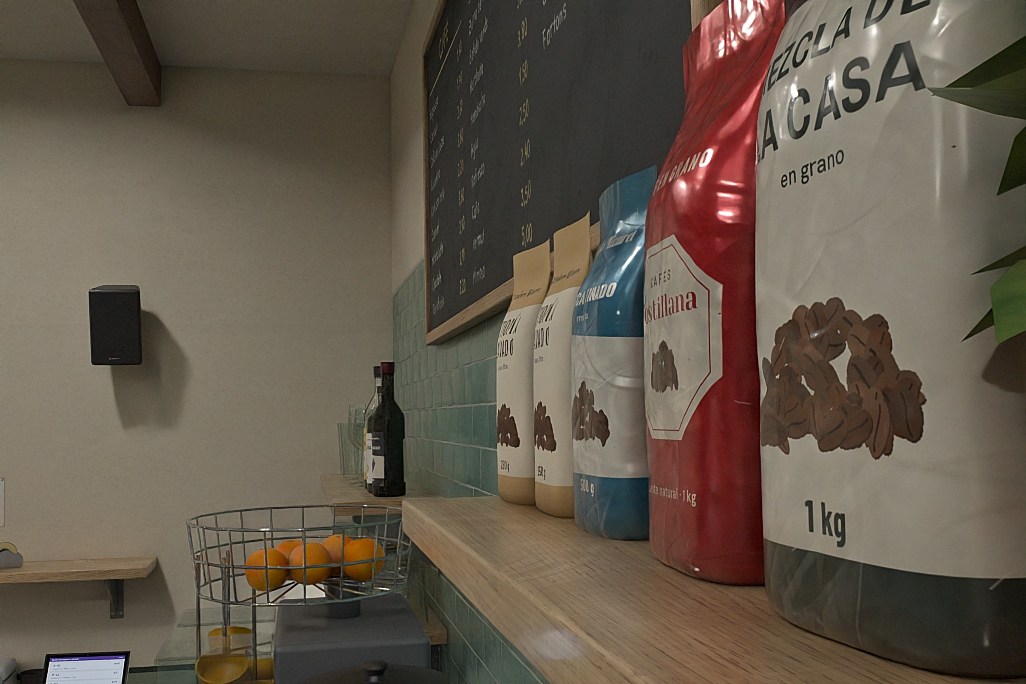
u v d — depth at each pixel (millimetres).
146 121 3082
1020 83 151
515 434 807
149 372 3029
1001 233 259
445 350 2084
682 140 481
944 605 259
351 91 3233
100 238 3026
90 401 2985
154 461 3013
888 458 276
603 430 574
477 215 1610
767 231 339
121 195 3049
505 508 776
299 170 3176
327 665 1531
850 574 291
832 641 306
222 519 3044
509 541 571
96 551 2956
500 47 1425
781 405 330
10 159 2984
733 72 459
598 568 464
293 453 3106
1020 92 167
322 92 3212
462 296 1757
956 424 258
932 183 266
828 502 303
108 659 2847
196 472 3038
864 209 286
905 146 274
